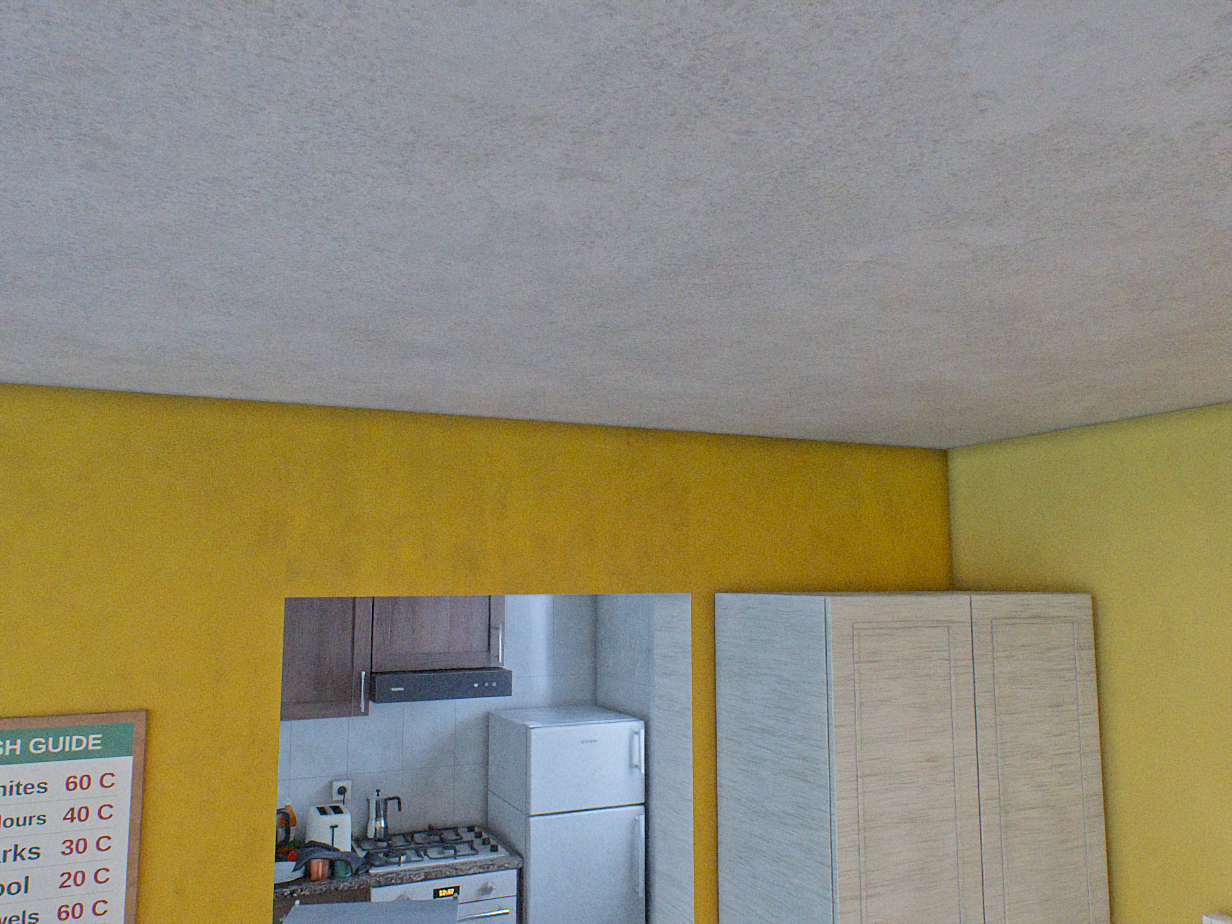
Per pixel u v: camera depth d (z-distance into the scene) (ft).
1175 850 6.784
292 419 6.535
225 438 6.343
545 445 7.293
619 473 7.530
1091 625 7.377
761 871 6.943
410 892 12.601
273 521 6.414
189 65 2.241
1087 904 7.056
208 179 2.880
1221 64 2.247
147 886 5.885
